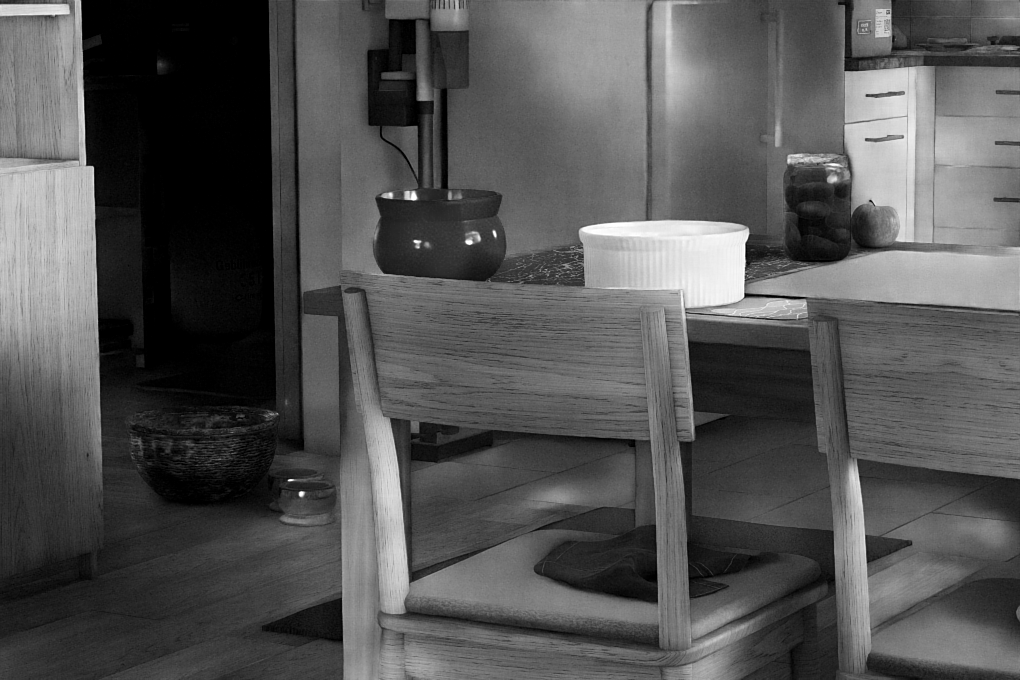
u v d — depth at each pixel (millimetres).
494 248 3128
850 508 2545
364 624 3206
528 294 2626
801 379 2867
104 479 5908
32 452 4712
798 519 5423
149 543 5235
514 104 6292
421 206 3092
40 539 4746
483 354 2675
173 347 8038
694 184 6215
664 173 6103
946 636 2640
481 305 2656
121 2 7749
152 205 7969
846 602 2569
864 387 2491
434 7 6025
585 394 2638
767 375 2888
